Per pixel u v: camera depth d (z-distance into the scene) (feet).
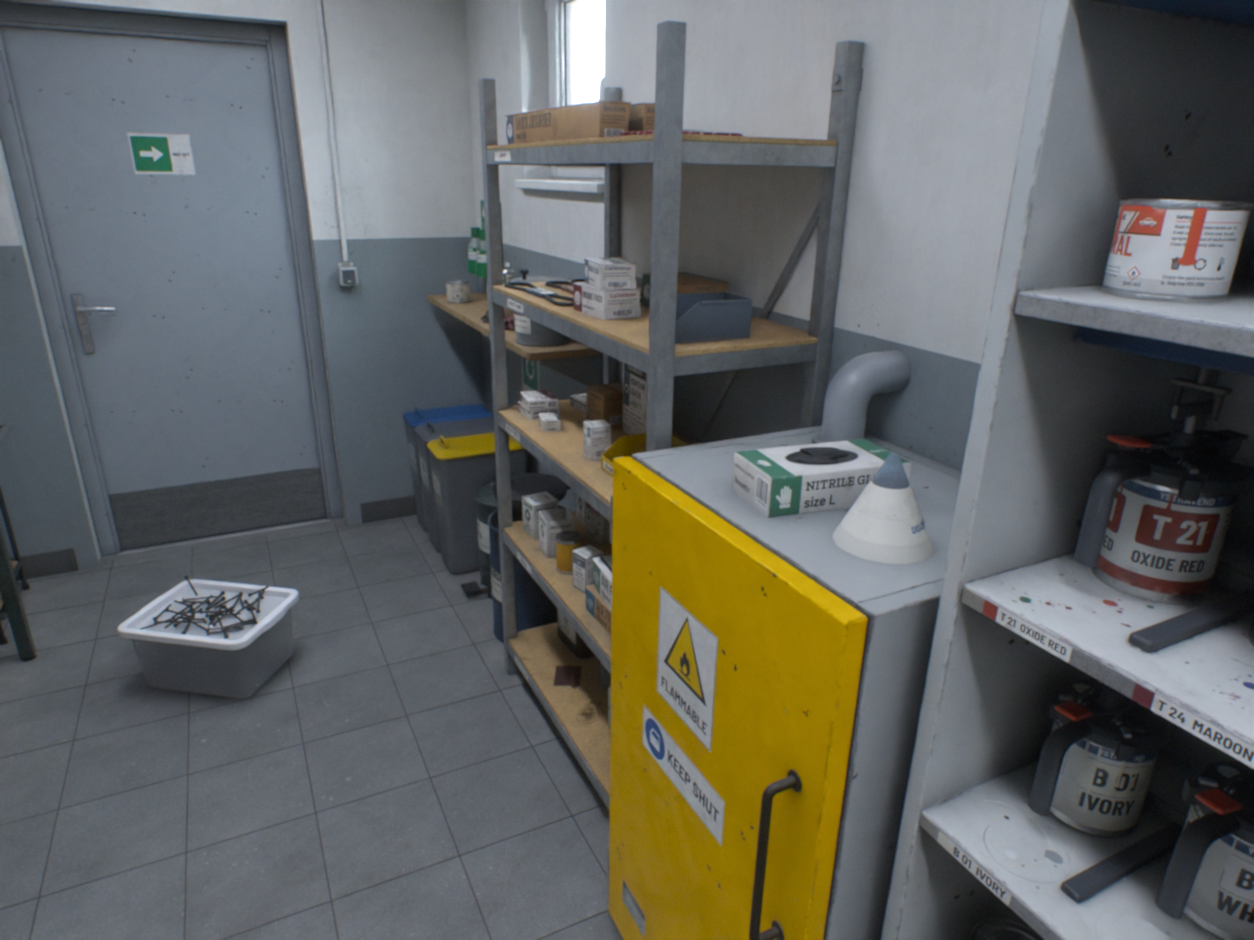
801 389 5.571
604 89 7.556
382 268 11.398
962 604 2.855
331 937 5.740
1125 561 2.742
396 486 12.533
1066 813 3.104
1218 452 2.679
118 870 6.257
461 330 12.198
